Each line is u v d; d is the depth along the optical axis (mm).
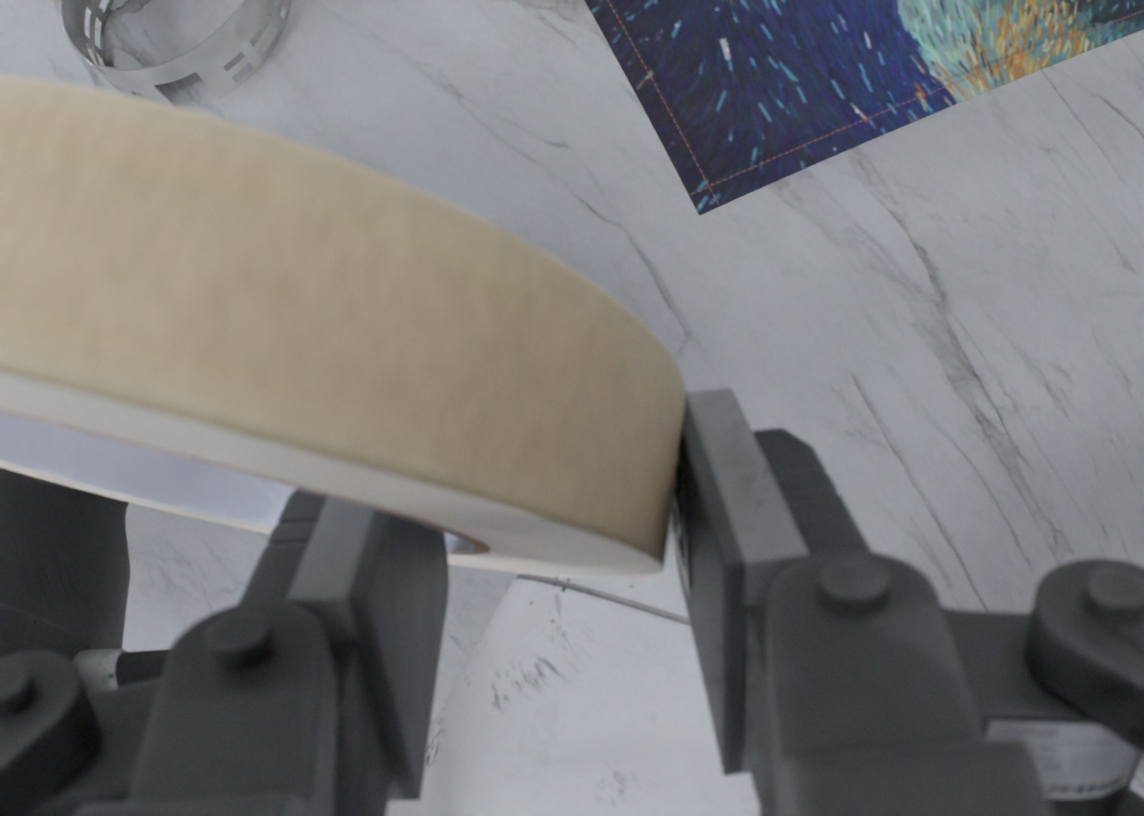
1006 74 366
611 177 356
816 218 359
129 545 340
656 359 77
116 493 129
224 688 58
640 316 353
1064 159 366
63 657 61
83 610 176
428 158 354
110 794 55
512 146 356
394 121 355
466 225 58
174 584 340
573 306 66
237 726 54
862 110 361
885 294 358
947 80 364
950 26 366
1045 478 356
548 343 63
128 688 66
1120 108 369
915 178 362
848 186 360
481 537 86
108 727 61
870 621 59
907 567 64
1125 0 372
